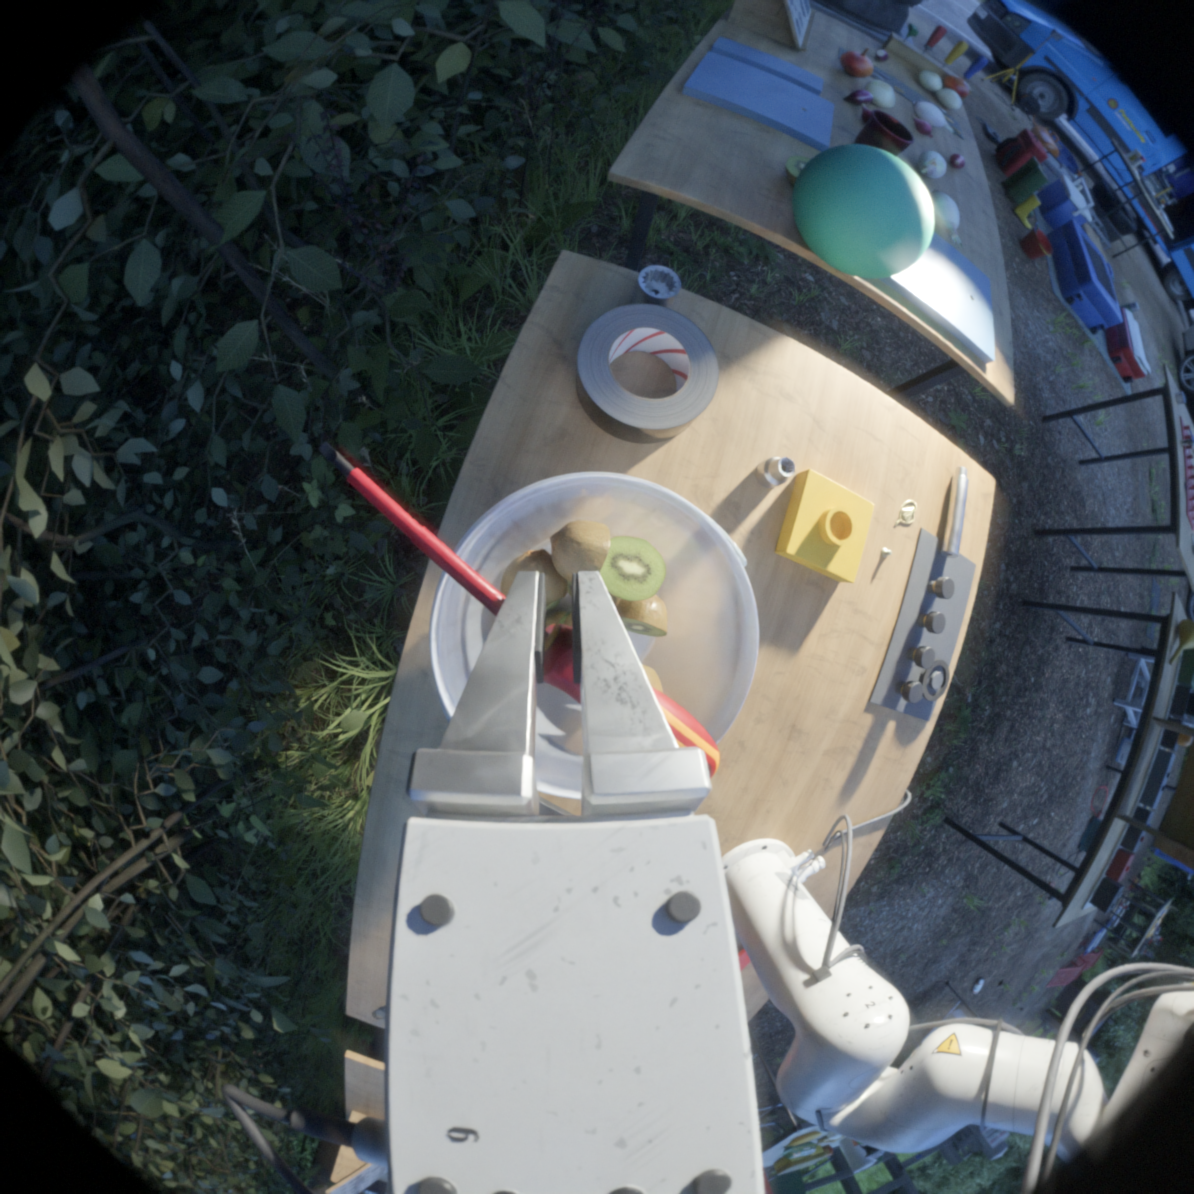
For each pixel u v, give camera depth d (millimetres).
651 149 396
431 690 426
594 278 408
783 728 458
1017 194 1136
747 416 431
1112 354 1309
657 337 383
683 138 396
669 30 685
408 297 613
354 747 1171
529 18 235
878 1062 158
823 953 279
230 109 414
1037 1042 94
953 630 467
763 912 364
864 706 465
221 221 267
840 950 279
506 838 71
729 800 459
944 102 392
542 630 124
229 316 824
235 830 745
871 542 451
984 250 442
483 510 418
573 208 958
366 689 1060
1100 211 1127
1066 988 2062
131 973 220
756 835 466
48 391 164
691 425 427
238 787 685
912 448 449
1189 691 530
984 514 465
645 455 426
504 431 414
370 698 1057
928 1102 109
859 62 340
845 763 469
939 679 452
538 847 70
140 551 772
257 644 775
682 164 401
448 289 1008
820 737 463
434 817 82
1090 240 991
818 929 313
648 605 376
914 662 444
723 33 371
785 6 267
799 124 386
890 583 457
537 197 996
